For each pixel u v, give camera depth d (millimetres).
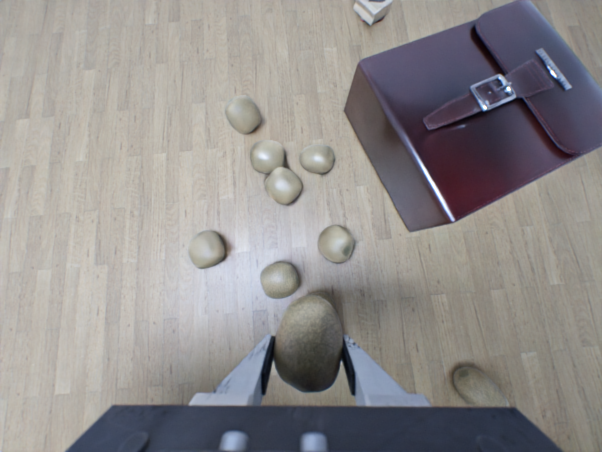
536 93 230
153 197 322
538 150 227
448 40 250
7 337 293
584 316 285
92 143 338
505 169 222
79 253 310
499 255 300
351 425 59
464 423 59
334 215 313
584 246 300
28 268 308
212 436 57
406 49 247
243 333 289
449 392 273
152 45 366
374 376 95
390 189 296
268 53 359
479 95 220
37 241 314
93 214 319
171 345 288
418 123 229
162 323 292
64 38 371
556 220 306
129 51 365
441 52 247
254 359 109
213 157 331
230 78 353
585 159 320
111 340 290
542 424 266
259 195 320
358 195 317
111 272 305
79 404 278
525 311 287
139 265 306
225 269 303
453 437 55
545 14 363
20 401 280
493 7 367
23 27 376
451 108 223
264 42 363
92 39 370
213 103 346
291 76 352
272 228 311
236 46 363
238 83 351
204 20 373
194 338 289
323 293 267
